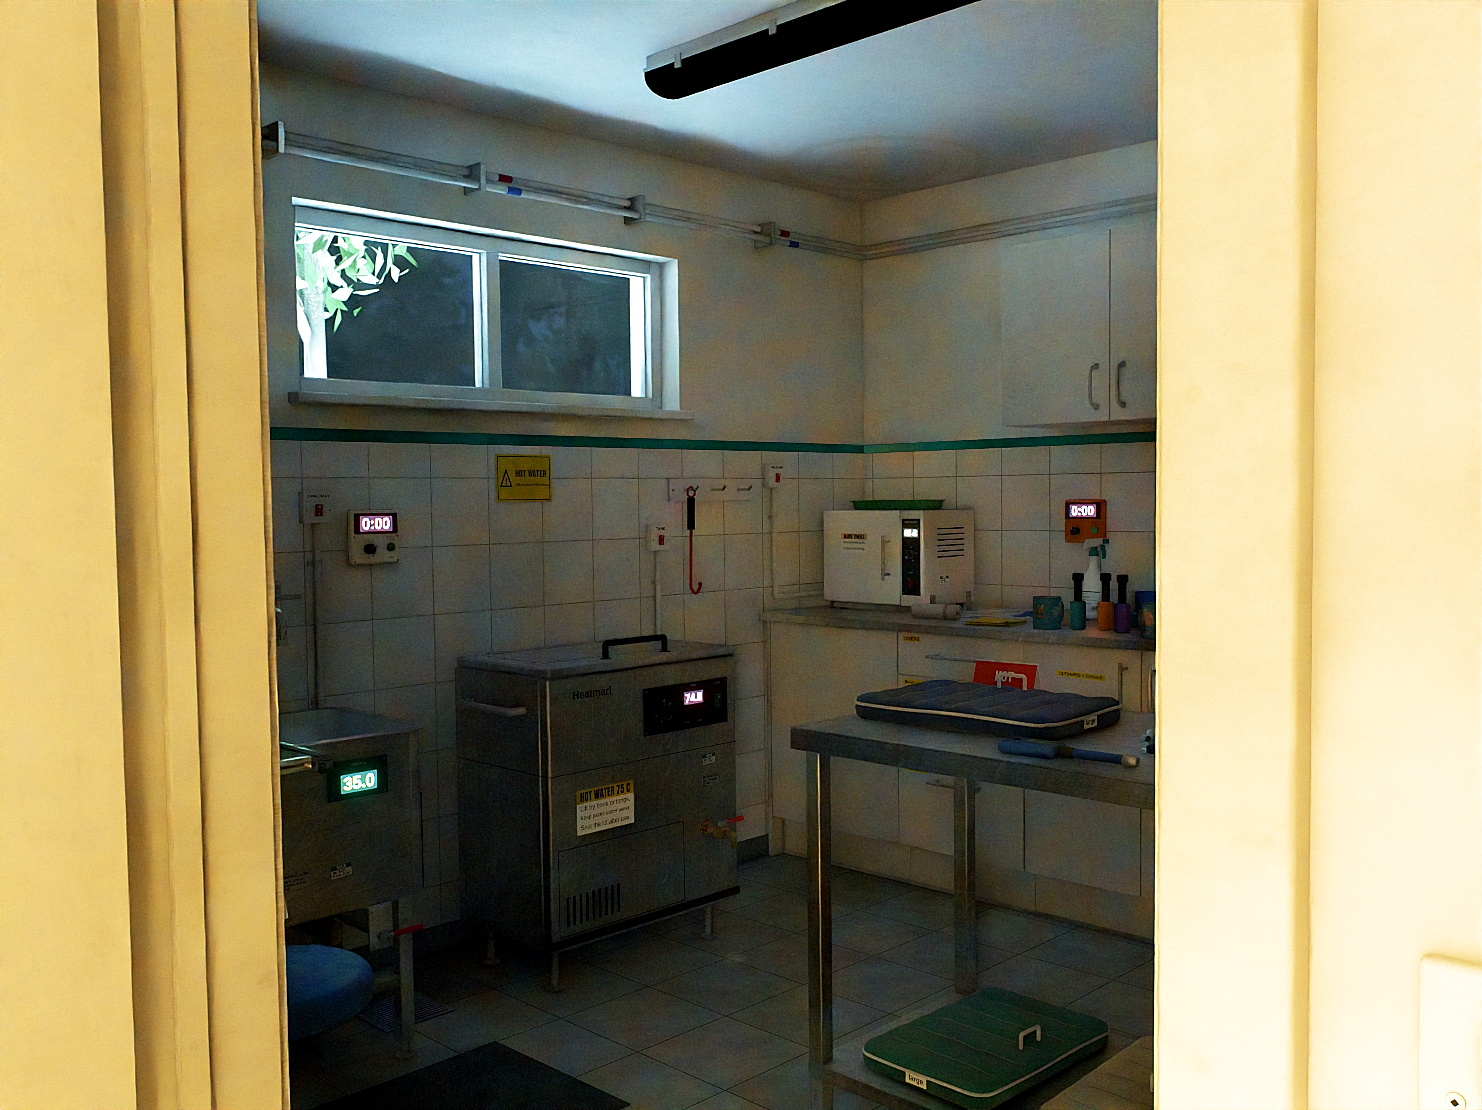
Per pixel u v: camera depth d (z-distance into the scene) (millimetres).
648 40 3326
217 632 1279
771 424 4864
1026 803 4098
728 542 4710
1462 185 405
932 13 2906
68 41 1130
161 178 1218
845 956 3810
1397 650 425
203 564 1267
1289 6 426
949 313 4931
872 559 4750
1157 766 485
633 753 3666
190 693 1250
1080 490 4569
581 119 4012
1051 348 4281
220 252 1271
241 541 1294
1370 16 422
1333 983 444
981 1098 2411
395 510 3720
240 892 1302
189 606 1247
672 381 4553
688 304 4551
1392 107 418
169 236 1224
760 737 4856
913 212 5027
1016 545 4761
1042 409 4315
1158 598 482
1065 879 4012
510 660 3636
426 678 3840
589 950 3888
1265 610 440
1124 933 3950
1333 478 436
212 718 1278
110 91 1195
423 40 3306
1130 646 3782
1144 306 4047
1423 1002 416
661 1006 3453
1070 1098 2362
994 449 4809
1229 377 445
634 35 3289
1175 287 460
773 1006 3444
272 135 3410
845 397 5160
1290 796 438
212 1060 1287
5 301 1106
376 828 3038
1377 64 421
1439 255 411
